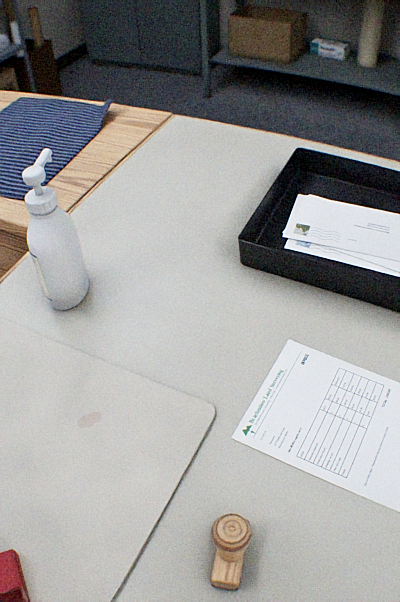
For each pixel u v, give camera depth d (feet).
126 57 11.564
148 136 3.001
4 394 1.745
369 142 8.911
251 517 1.429
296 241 2.230
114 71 11.747
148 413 1.676
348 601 1.237
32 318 2.009
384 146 8.808
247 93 10.471
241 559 1.281
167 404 1.697
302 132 9.201
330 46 9.550
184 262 2.192
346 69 9.271
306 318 1.946
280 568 1.318
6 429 1.647
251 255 2.084
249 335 1.902
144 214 2.440
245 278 2.109
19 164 2.833
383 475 1.488
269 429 1.625
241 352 1.850
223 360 1.829
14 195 2.605
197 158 2.772
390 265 2.097
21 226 2.456
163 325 1.955
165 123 3.080
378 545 1.339
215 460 1.563
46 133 3.056
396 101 10.142
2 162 2.868
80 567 1.327
